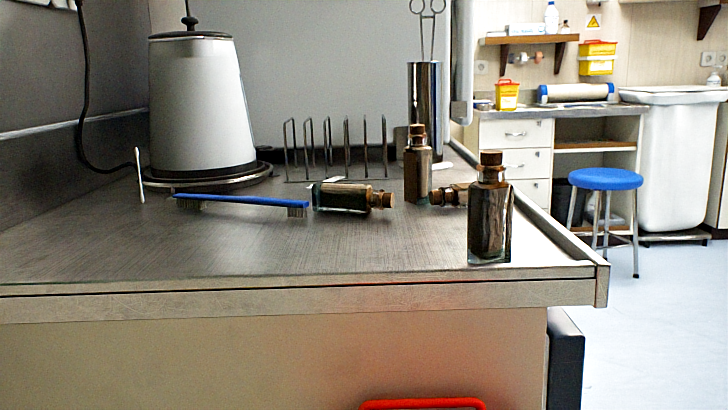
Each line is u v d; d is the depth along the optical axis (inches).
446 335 17.06
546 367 18.30
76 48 32.15
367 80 38.00
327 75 37.92
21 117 26.85
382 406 17.00
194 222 24.43
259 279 16.61
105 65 35.65
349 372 17.38
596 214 102.47
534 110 114.55
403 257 19.03
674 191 121.18
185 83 29.34
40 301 16.79
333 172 34.58
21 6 27.16
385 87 38.12
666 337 83.90
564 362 18.23
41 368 17.35
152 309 16.85
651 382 72.45
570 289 16.68
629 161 122.38
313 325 16.98
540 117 115.99
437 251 19.52
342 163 38.19
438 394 17.57
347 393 17.57
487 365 17.32
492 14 128.53
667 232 126.02
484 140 117.21
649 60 131.07
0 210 23.90
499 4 127.98
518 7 128.14
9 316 16.91
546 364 18.27
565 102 130.07
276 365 17.32
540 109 120.59
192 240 21.81
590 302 16.78
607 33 129.56
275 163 39.14
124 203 28.52
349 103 38.39
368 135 38.94
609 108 114.43
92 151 31.98
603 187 100.31
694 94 114.71
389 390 17.54
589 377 74.03
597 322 89.38
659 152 120.43
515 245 19.87
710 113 117.76
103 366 17.34
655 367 75.91
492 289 16.68
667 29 129.34
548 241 20.19
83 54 32.92
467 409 17.71
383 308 16.84
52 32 29.75
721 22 128.95
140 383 17.48
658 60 131.07
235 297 16.75
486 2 127.87
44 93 28.82
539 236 20.80
